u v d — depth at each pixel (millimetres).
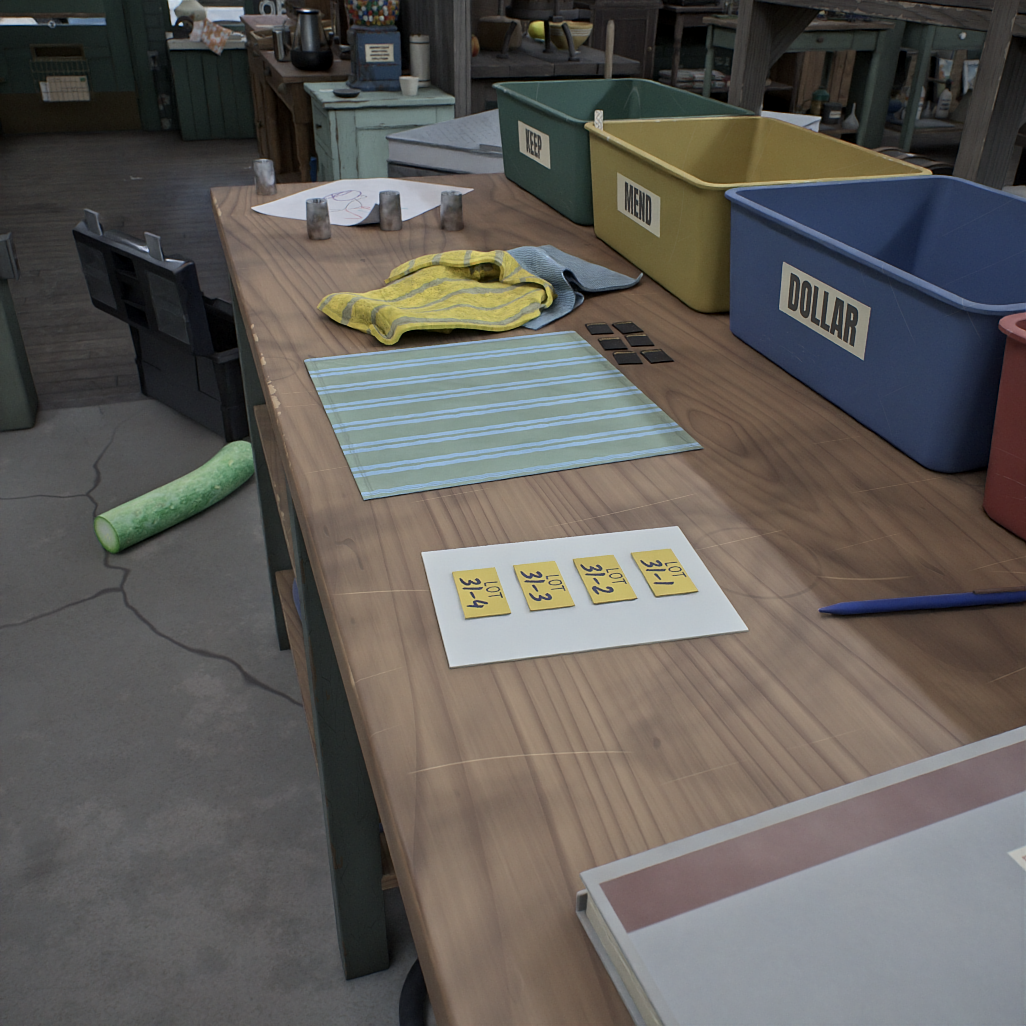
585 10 3531
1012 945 382
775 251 901
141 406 2866
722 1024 352
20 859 1491
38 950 1362
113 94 6326
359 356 947
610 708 531
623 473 758
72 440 2674
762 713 529
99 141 6157
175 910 1419
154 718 1755
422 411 844
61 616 2005
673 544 669
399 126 3143
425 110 3143
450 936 410
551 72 3426
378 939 1305
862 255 779
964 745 512
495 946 407
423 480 741
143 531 2209
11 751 1682
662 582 627
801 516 707
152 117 6442
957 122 6181
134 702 1790
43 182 5202
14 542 2237
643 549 663
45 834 1532
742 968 371
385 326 982
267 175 1480
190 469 2546
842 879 407
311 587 1001
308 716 1498
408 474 749
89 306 3585
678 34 6726
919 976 370
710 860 413
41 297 3658
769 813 436
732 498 728
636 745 507
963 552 670
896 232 1043
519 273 1114
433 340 992
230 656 1905
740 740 512
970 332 693
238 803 1590
